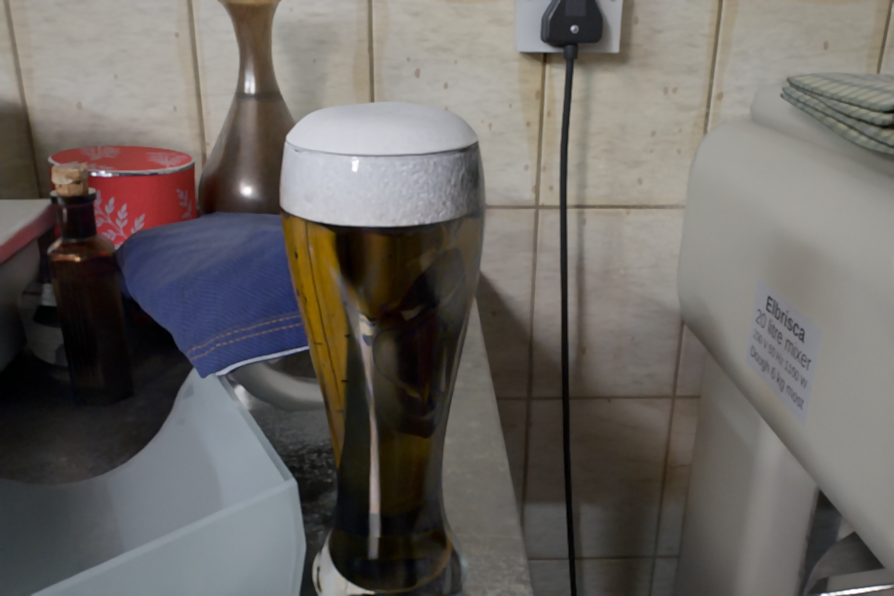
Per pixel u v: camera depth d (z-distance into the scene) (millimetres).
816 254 458
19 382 513
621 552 920
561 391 844
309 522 380
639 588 939
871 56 736
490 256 788
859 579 664
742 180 572
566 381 783
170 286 381
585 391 845
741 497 665
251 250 378
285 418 473
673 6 714
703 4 714
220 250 394
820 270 452
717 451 717
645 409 855
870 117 412
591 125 747
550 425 857
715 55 732
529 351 828
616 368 837
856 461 416
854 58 736
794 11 719
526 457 872
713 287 615
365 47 714
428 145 248
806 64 736
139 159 600
